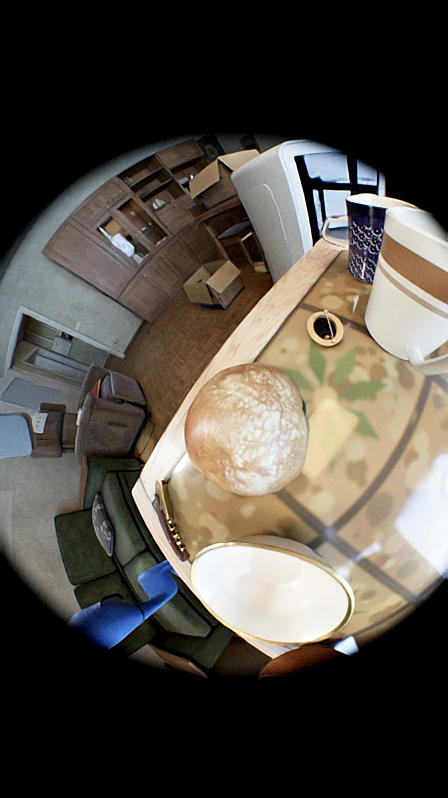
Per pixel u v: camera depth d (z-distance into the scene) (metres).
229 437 0.066
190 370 1.169
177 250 1.342
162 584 0.187
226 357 0.159
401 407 0.069
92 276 0.938
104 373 1.183
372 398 0.084
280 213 0.235
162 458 0.173
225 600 0.060
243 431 0.065
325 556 0.068
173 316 1.632
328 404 0.101
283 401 0.073
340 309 0.108
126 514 0.645
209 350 1.118
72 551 0.391
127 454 1.236
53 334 1.770
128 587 0.443
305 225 0.232
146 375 1.557
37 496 0.499
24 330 1.079
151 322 1.896
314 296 0.124
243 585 0.073
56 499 0.658
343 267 0.110
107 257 0.905
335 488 0.084
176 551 0.118
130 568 0.478
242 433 0.065
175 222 1.058
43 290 0.639
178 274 1.622
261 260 1.151
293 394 0.078
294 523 0.090
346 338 0.102
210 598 0.058
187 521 0.135
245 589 0.070
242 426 0.066
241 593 0.067
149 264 1.266
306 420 0.099
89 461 0.742
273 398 0.071
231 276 0.922
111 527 0.582
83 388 1.061
